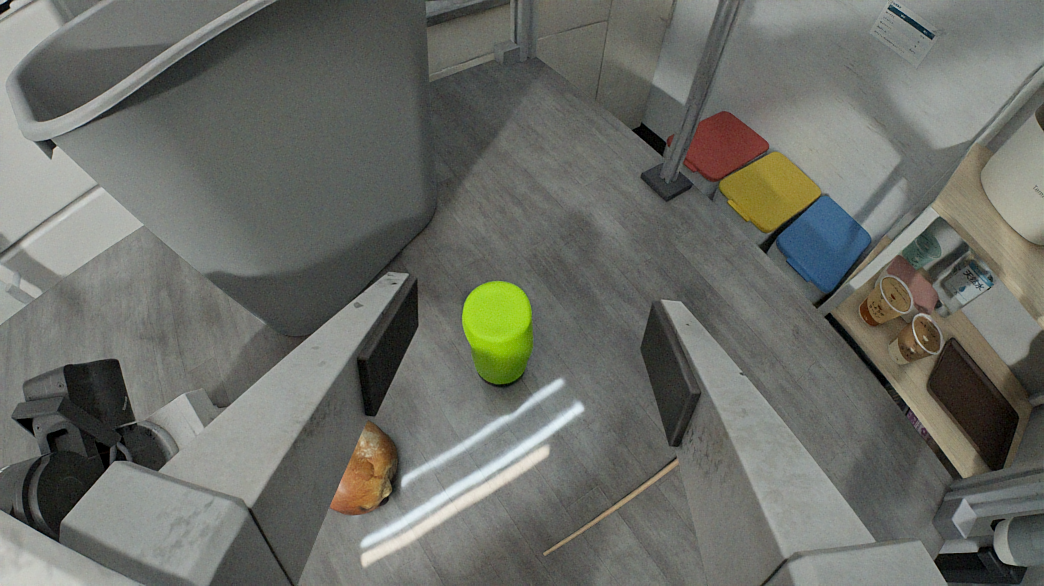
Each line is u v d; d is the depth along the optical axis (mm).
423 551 399
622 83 1482
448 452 451
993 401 755
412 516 417
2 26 367
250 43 231
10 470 156
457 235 589
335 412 61
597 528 412
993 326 826
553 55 1202
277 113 284
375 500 393
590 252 577
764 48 1098
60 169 576
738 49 1178
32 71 227
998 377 791
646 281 555
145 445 270
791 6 945
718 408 61
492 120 709
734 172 1204
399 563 392
